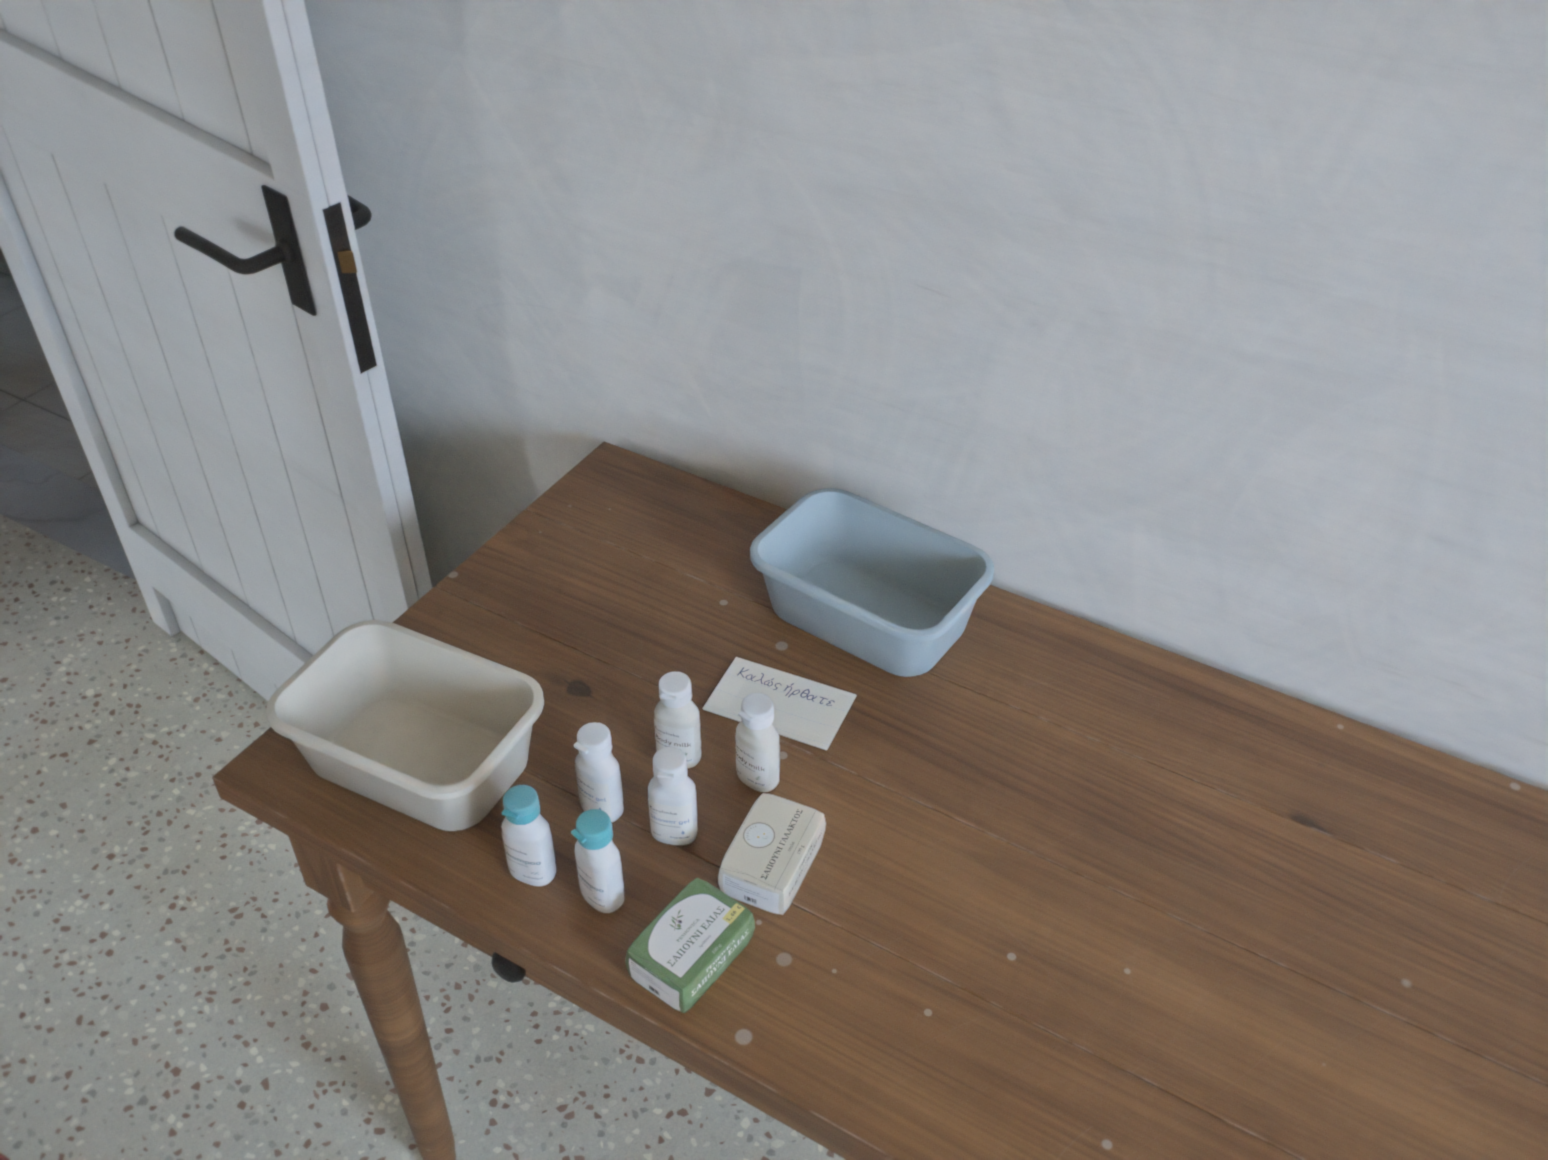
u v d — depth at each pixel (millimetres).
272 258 1424
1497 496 1144
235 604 2179
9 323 3286
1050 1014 1088
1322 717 1321
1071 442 1330
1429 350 1104
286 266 1459
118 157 1607
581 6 1336
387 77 1524
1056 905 1163
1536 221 1011
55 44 1609
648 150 1394
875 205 1292
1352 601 1271
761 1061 1059
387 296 1742
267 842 2160
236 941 2028
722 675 1363
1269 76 1048
